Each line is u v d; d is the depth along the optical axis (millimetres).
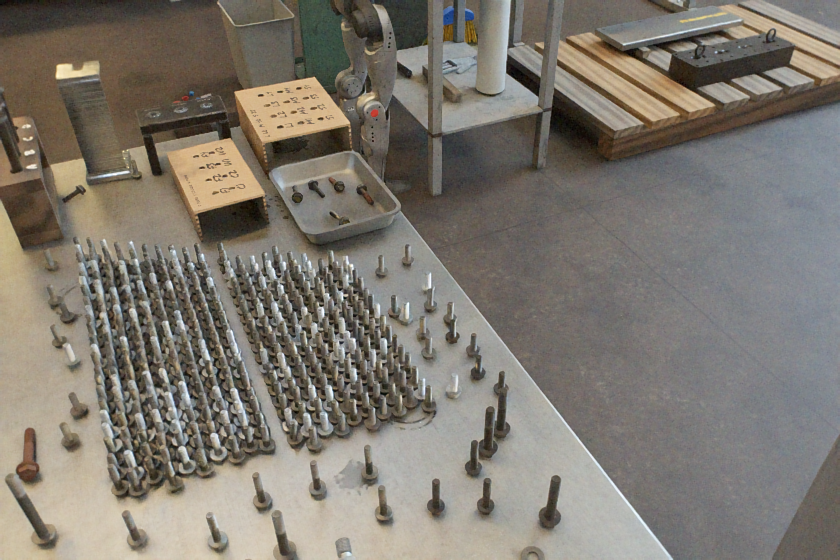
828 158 2970
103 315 903
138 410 796
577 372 2071
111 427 796
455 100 2805
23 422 826
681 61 3181
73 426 820
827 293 2325
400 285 1005
